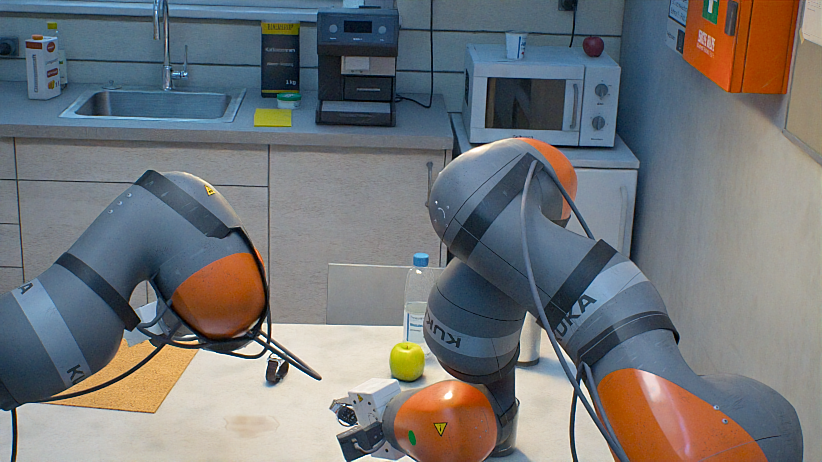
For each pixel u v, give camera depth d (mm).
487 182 1493
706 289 3128
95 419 2246
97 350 1422
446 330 1629
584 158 3744
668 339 1410
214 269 1451
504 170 1508
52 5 4119
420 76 4257
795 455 1373
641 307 1428
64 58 4076
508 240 1467
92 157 3712
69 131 3643
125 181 3740
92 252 1434
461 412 1705
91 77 4217
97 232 1450
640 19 3958
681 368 1379
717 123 3069
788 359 2521
